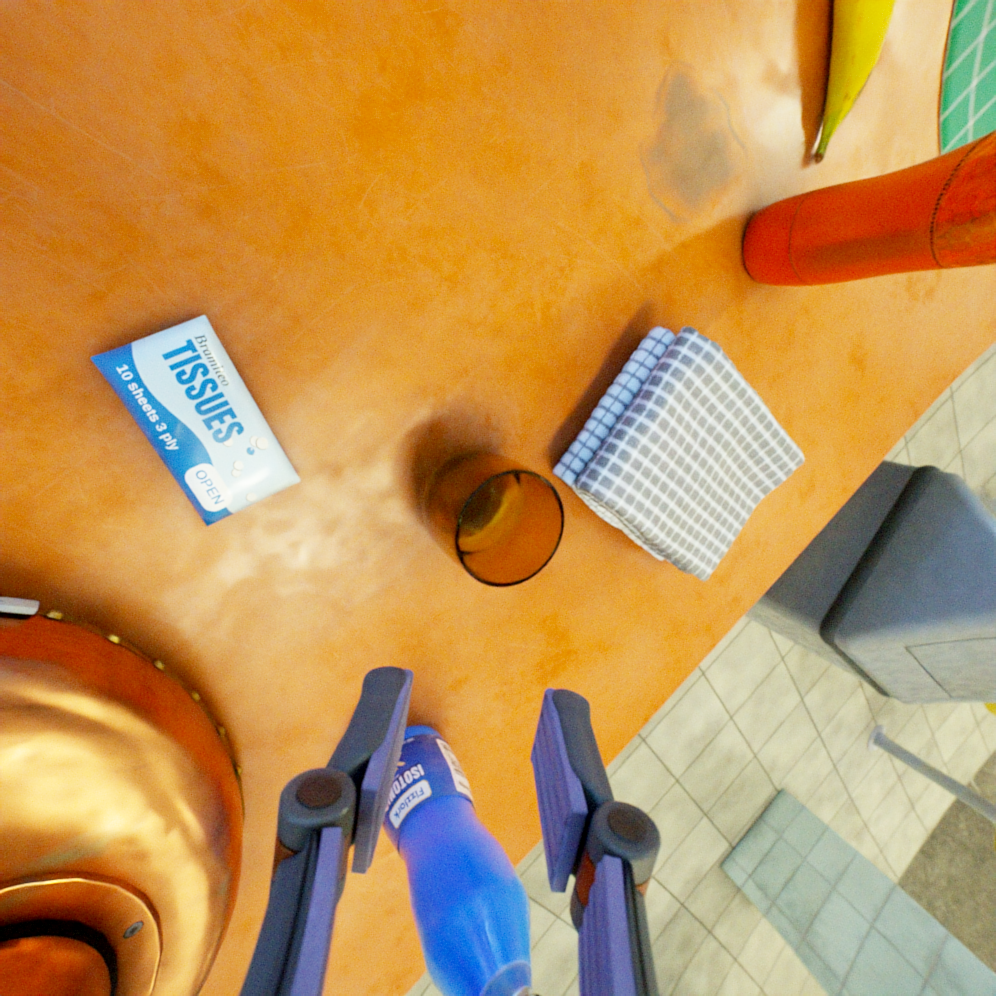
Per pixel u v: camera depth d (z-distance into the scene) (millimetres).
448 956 289
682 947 2223
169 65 272
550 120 362
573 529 460
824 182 492
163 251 285
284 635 367
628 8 368
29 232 264
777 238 429
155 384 280
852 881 1993
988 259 339
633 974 88
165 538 320
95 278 276
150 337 282
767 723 2101
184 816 283
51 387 279
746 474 452
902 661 937
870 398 609
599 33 362
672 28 386
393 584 395
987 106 554
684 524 428
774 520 583
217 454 303
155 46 270
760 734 2098
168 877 283
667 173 413
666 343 412
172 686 310
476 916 294
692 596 553
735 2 404
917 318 611
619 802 120
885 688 1057
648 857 108
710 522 445
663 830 1959
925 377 650
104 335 283
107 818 264
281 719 382
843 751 2471
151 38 269
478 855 324
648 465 391
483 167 350
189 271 292
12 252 264
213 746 318
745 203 456
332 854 97
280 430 334
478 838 337
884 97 496
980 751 3168
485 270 367
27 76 258
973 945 3535
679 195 423
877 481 1025
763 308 496
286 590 360
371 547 380
